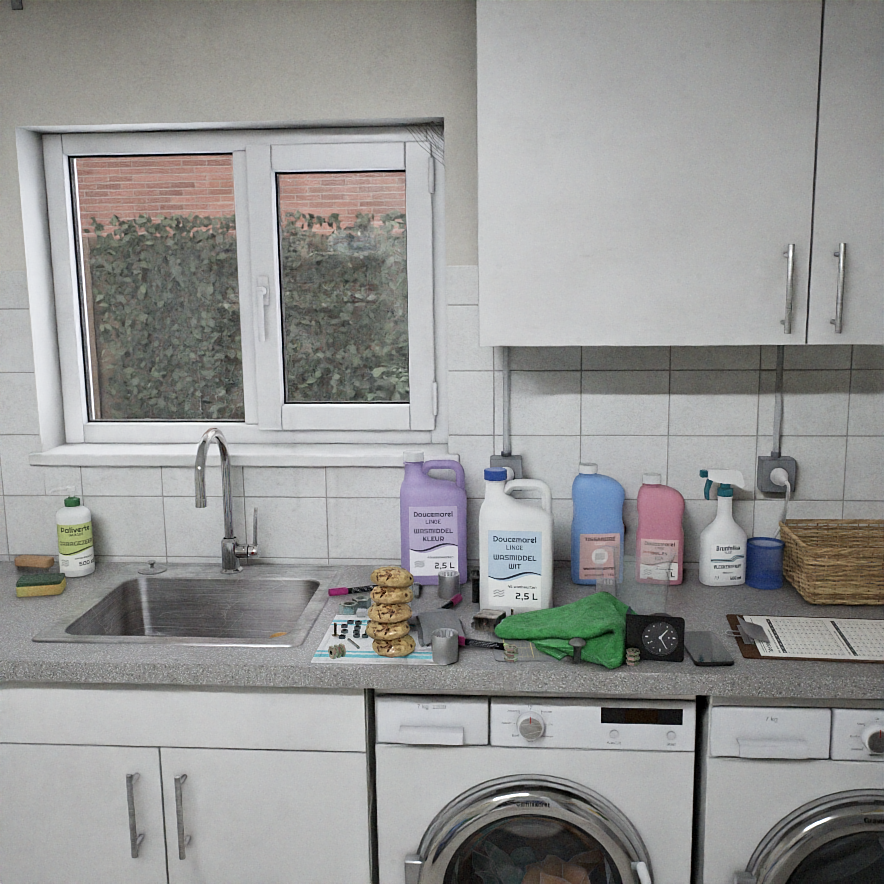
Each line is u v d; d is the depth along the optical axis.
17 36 2.285
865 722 1.799
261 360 2.478
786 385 2.291
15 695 1.910
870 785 1.823
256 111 2.274
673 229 1.929
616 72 1.887
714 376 2.299
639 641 1.818
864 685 1.738
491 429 2.360
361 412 2.482
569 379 2.326
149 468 2.442
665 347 2.296
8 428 2.451
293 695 1.866
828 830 1.795
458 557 2.246
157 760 1.911
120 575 2.350
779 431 2.288
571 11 1.874
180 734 1.898
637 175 1.916
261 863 1.932
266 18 2.237
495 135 1.924
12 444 2.457
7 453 2.462
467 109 2.238
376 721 1.901
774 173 1.897
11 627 2.025
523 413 2.348
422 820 1.925
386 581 1.830
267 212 2.414
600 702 1.853
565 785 1.877
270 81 2.260
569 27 1.879
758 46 1.860
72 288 2.507
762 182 1.901
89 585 2.287
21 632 1.997
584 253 1.949
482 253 1.964
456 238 2.289
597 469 2.228
